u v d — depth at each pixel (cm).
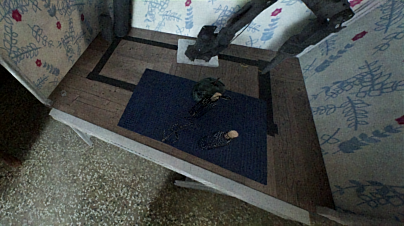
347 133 29.5
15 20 29.1
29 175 108.0
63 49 45.8
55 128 126.4
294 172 30.7
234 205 88.6
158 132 37.6
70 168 108.1
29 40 33.6
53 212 94.7
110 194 97.2
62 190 100.9
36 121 131.8
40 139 122.3
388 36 29.1
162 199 93.3
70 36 46.7
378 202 23.2
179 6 49.8
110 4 59.3
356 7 34.7
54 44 41.4
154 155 35.3
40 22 34.6
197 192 93.6
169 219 87.8
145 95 43.9
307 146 33.1
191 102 41.3
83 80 49.7
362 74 30.7
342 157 28.9
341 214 25.3
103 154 111.3
